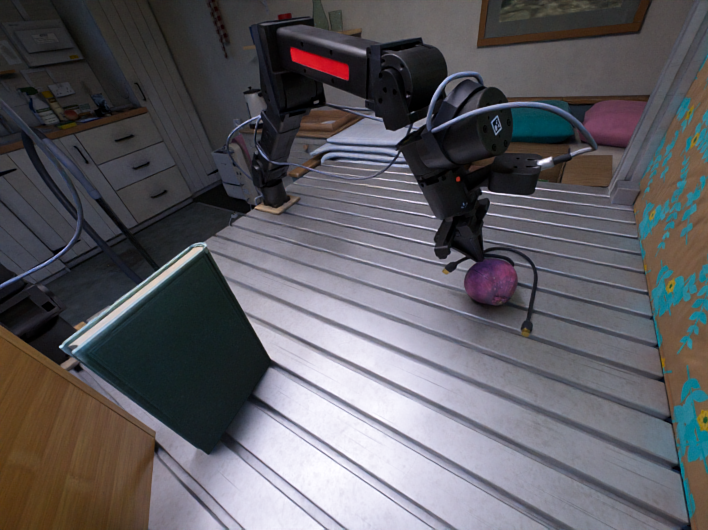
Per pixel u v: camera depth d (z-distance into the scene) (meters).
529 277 0.481
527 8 1.277
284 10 1.838
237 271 0.594
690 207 0.383
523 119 1.182
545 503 0.266
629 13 1.143
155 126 2.525
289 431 0.342
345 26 1.711
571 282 0.461
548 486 0.275
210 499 0.311
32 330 0.420
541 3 1.247
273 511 0.287
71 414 0.256
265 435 0.342
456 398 0.347
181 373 0.283
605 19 1.183
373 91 0.325
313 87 0.480
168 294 0.257
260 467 0.328
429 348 0.403
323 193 0.822
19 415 0.213
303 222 0.712
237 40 2.147
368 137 1.226
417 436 0.321
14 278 0.347
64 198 1.451
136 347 0.239
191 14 2.217
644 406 0.317
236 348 0.347
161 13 2.361
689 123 0.453
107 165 2.312
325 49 0.352
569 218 0.590
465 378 0.371
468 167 1.244
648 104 0.541
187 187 2.886
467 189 0.344
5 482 0.189
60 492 0.220
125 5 2.230
